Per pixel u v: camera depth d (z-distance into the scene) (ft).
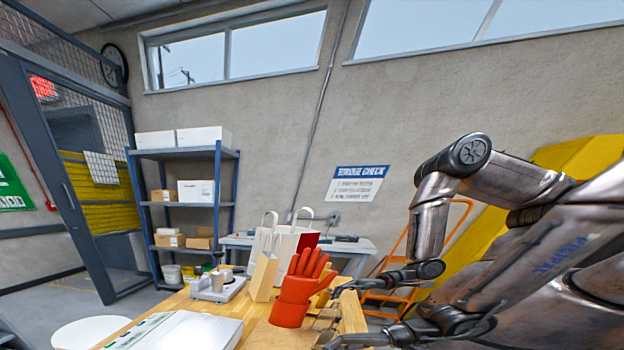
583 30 3.894
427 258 1.785
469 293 1.083
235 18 5.175
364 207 6.720
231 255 9.364
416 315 2.307
